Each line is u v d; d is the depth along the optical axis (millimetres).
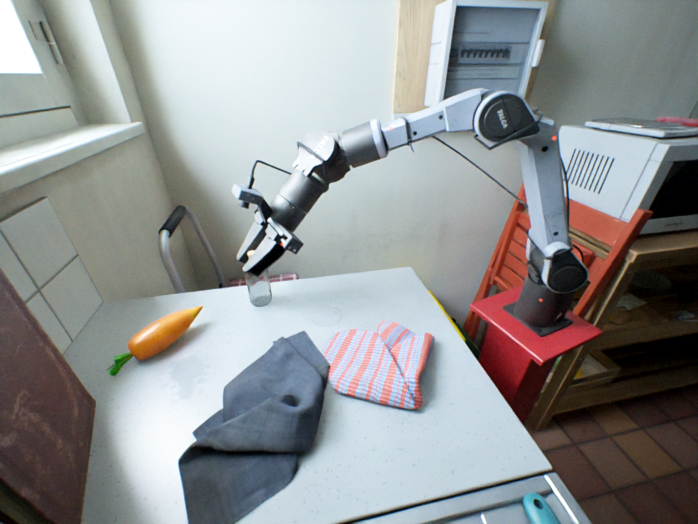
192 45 769
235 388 382
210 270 1094
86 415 348
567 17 905
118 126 695
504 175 1134
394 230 1160
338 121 926
